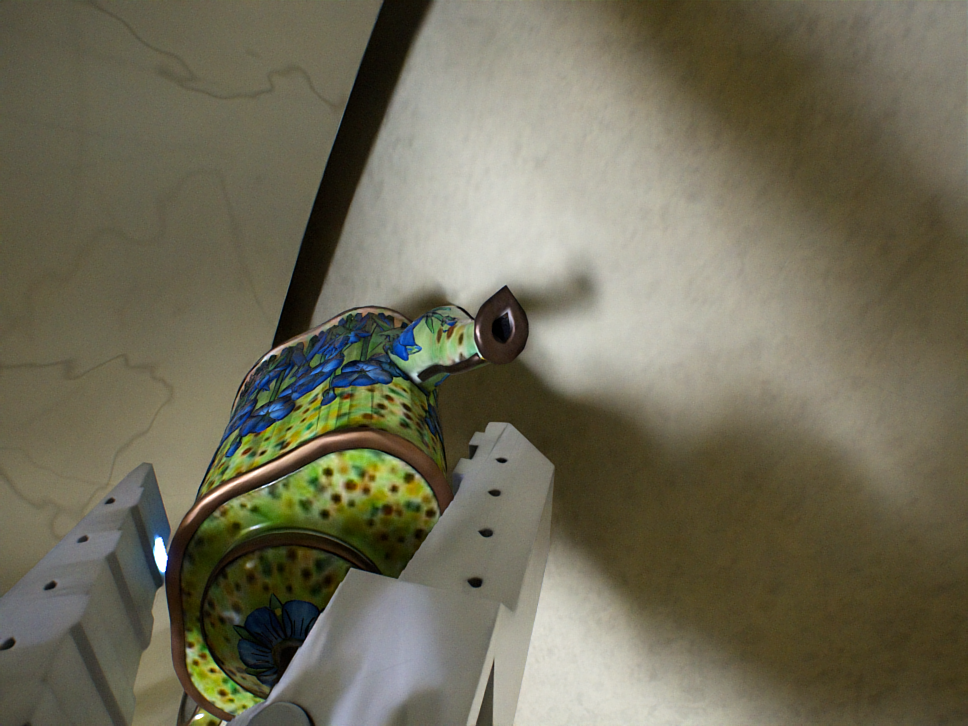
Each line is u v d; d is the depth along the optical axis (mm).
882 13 79
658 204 113
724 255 106
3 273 103
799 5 86
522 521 85
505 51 127
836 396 98
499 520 85
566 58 118
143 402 163
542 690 168
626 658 144
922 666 95
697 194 107
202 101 111
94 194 107
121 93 97
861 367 94
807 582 108
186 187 123
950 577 90
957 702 92
